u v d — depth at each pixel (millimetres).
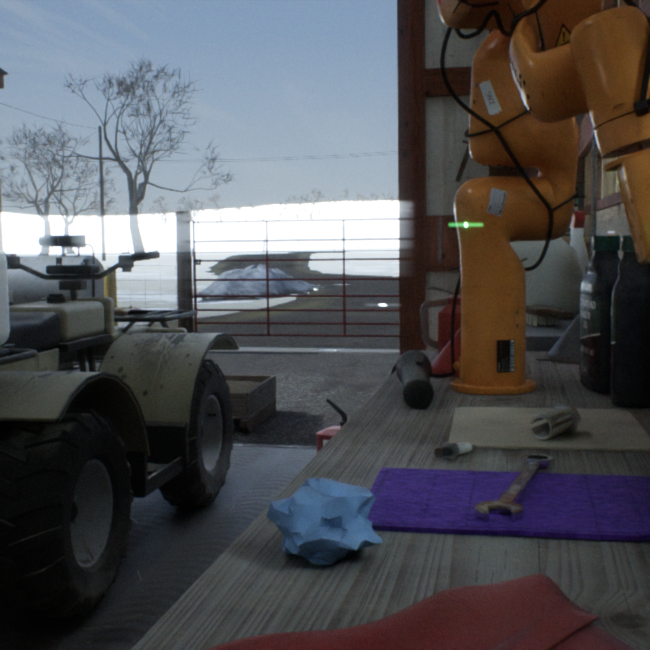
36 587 2783
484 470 975
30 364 3457
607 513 800
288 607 619
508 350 1444
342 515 691
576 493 863
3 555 2759
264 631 581
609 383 1432
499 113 1401
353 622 593
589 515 795
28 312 3688
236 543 751
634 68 939
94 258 9672
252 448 5416
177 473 3764
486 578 667
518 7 1321
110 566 3109
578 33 963
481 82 1406
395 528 775
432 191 5204
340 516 691
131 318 4196
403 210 5203
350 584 659
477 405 1351
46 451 2821
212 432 4380
